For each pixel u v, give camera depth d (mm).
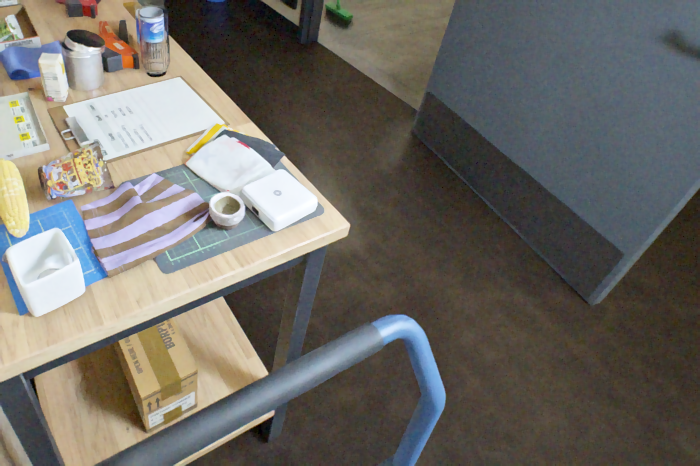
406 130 2569
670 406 1475
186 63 1233
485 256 1910
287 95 2796
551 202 1823
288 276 1795
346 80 2961
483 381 1512
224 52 3186
